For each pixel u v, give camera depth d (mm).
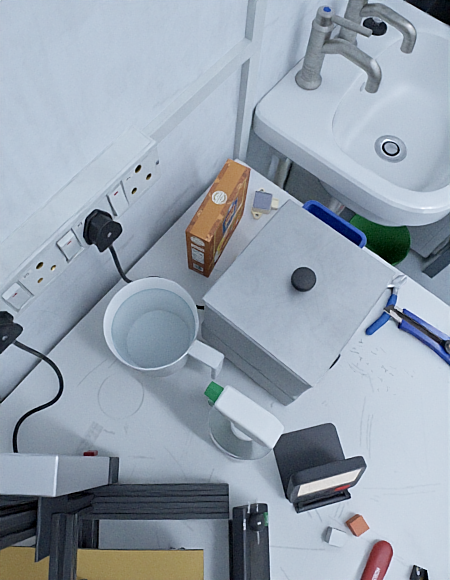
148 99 503
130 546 580
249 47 586
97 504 556
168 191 691
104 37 390
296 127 737
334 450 626
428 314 702
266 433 396
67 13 341
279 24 644
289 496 572
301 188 1231
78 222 472
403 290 715
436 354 680
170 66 498
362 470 546
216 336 603
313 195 1219
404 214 702
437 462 624
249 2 537
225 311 506
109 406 642
